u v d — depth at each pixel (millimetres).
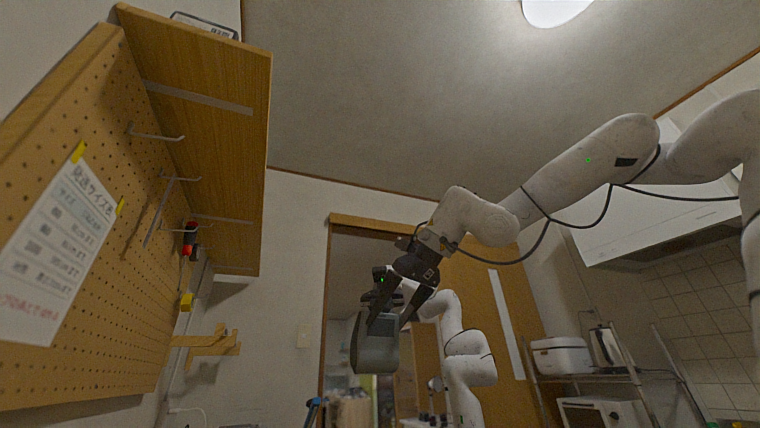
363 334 542
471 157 1912
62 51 333
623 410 1304
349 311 6266
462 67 1347
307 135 1692
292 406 1315
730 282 1278
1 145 266
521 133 1734
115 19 413
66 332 380
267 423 1251
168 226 670
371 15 1140
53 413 422
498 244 475
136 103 454
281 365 1379
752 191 372
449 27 1189
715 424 1052
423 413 2556
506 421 1595
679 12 1167
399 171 2019
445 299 1151
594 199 1458
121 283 501
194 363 1262
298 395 1344
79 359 418
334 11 1124
